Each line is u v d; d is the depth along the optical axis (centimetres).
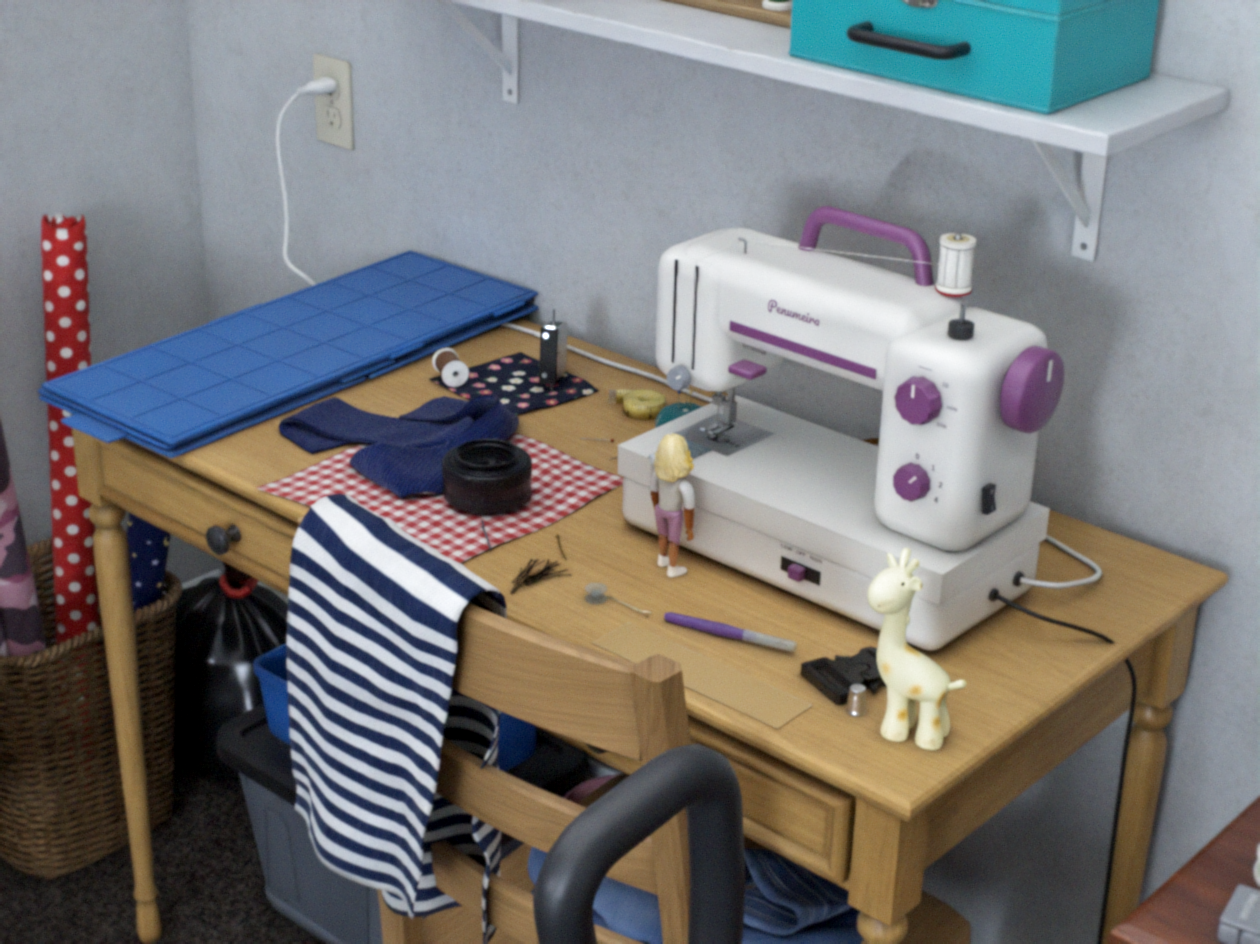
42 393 218.3
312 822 168.3
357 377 223.8
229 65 271.1
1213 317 184.4
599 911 180.8
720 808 101.6
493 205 244.7
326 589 156.9
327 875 247.5
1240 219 179.7
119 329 281.5
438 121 246.6
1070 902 217.6
